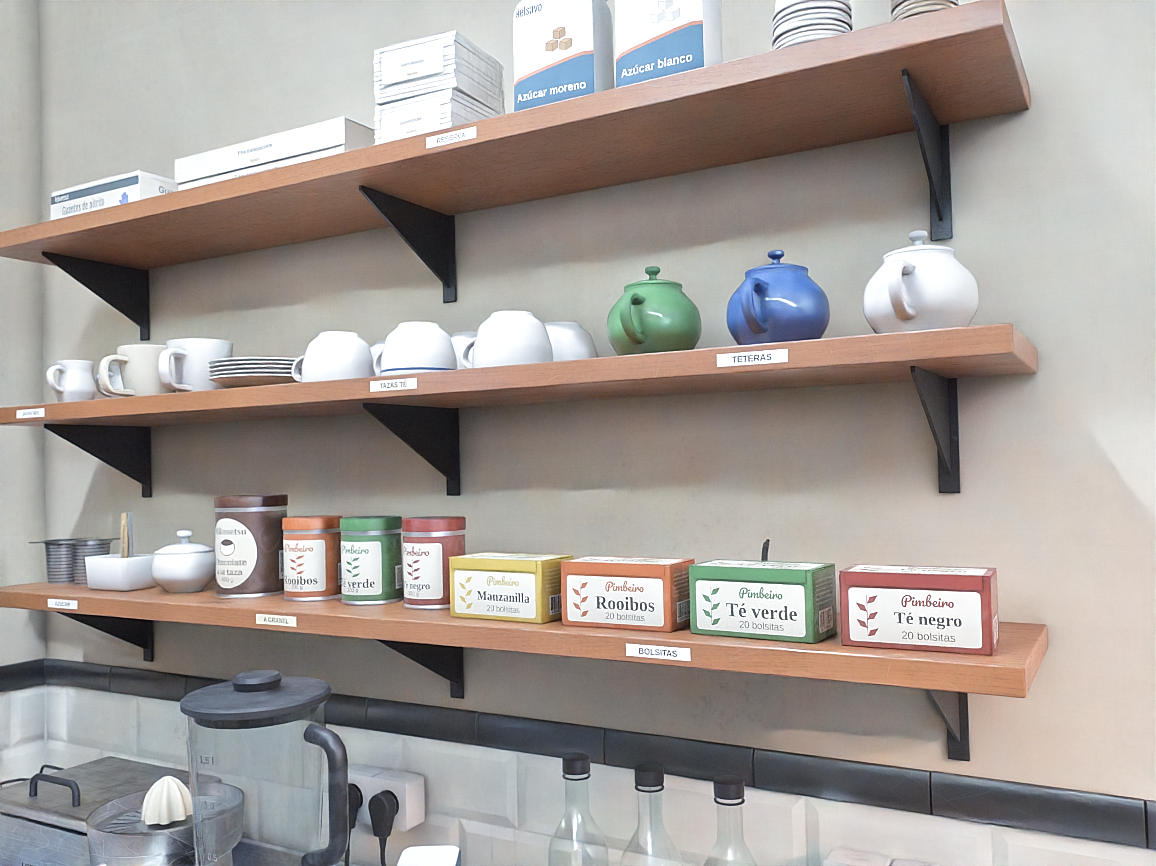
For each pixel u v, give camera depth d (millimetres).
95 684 1773
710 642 946
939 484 1061
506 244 1351
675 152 1135
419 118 1188
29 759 1827
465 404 1311
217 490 1632
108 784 1461
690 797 1206
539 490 1320
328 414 1473
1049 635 1012
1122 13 986
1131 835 968
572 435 1295
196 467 1658
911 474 1081
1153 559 967
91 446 1626
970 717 1048
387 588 1270
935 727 1066
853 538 1111
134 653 1732
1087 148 1000
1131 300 979
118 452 1668
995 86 957
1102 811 980
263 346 1583
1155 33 972
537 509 1321
